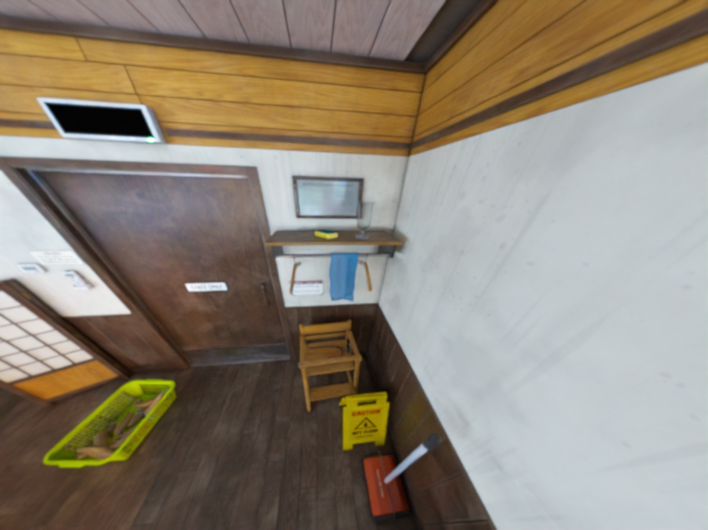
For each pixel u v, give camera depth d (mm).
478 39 519
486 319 529
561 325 364
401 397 1137
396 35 606
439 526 795
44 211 897
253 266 1272
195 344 1678
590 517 334
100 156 807
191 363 1804
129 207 983
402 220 1032
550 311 380
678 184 240
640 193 269
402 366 1106
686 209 236
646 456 273
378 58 713
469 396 602
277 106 774
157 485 1093
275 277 1265
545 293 388
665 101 247
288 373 1766
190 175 908
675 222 244
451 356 680
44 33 607
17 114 709
